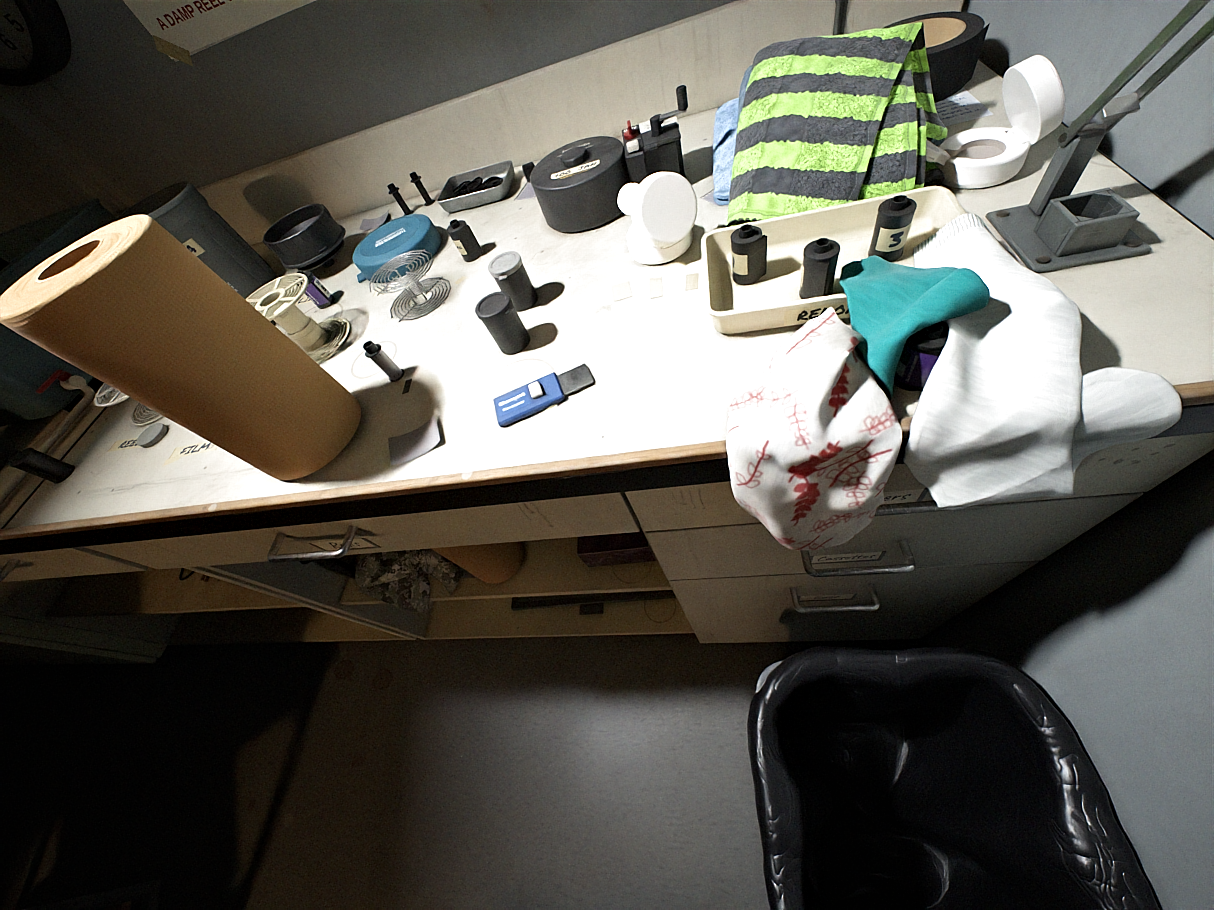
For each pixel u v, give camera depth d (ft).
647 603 3.415
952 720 2.229
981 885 2.099
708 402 1.114
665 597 3.370
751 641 3.099
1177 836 1.301
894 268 1.123
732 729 3.153
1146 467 1.116
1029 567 1.731
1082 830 1.488
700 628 2.801
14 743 4.742
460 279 1.771
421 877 3.155
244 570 2.419
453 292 1.739
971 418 0.863
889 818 2.524
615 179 1.623
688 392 1.149
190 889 3.505
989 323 0.890
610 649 3.670
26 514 1.670
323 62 1.981
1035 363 0.836
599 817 3.077
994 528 1.443
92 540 1.579
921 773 2.497
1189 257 0.984
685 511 1.404
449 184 2.220
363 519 1.530
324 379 1.324
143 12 1.854
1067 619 1.630
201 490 1.465
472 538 1.647
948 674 1.822
